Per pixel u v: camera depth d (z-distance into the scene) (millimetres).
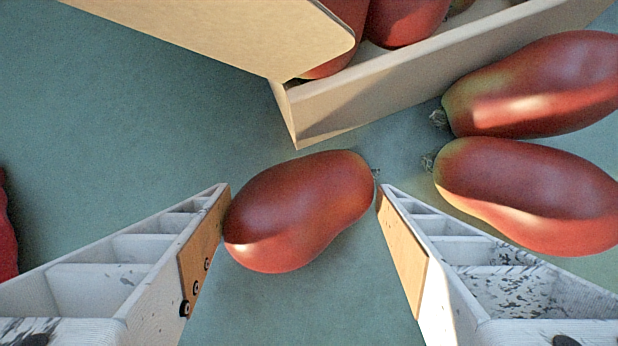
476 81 138
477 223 153
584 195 107
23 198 159
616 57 110
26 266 150
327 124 142
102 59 181
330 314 143
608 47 111
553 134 129
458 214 154
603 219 106
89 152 166
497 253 86
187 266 84
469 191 128
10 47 184
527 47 129
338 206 119
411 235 91
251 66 95
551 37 123
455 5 164
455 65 137
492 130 137
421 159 162
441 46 117
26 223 156
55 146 167
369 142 165
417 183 159
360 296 145
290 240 108
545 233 114
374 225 153
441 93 166
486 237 88
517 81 125
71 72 179
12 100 175
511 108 128
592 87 112
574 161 114
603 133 164
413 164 161
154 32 73
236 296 145
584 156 161
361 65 115
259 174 123
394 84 131
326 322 142
